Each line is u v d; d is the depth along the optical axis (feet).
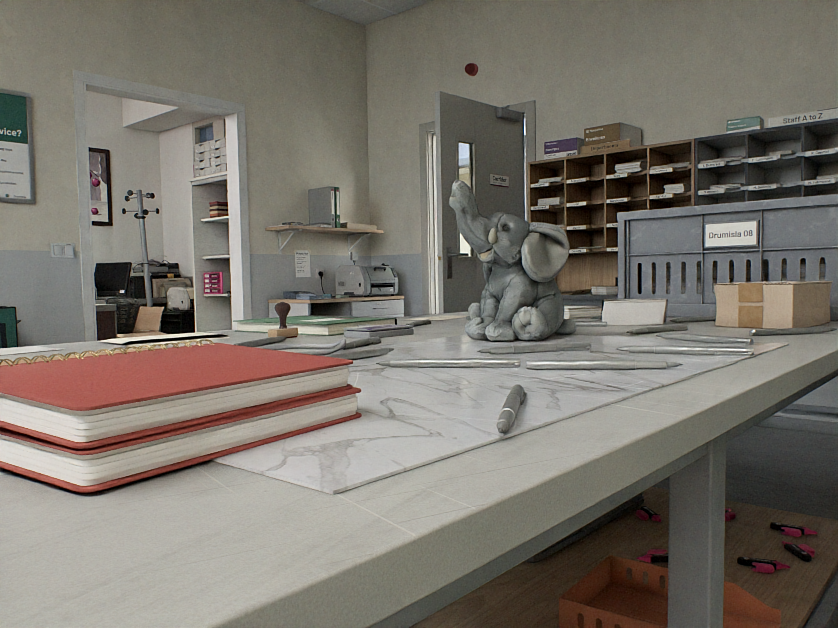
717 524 2.579
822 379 3.974
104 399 1.231
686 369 2.575
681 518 2.601
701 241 5.679
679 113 13.882
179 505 1.132
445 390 2.203
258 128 16.827
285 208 17.509
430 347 3.597
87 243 13.787
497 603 4.767
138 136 26.423
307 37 17.882
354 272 17.898
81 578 0.853
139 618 0.749
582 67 15.200
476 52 17.017
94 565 0.893
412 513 1.074
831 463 10.532
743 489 9.371
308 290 18.143
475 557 1.089
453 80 17.530
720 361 2.788
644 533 6.003
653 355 3.044
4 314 11.461
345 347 3.531
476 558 1.091
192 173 25.651
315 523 1.037
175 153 26.346
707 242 5.640
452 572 1.046
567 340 3.839
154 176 26.960
